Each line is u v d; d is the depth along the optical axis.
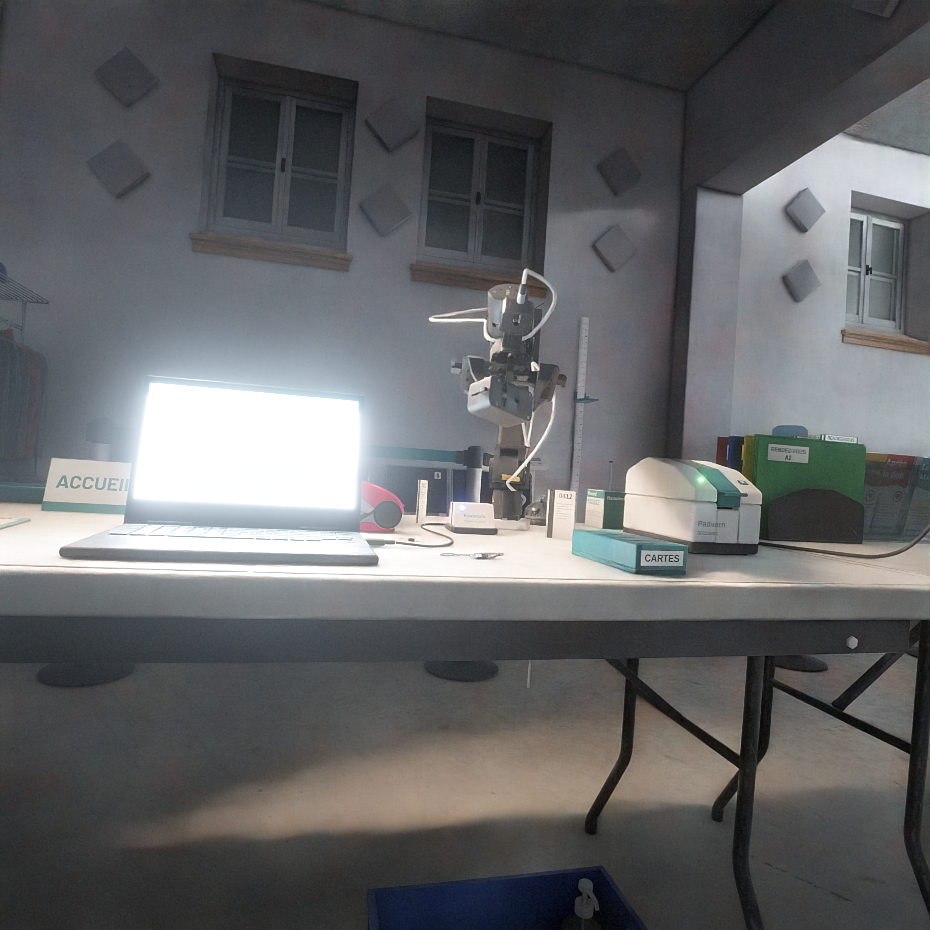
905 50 3.047
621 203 4.741
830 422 5.244
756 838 1.398
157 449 0.793
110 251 3.886
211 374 4.044
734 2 3.902
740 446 1.369
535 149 4.841
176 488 0.786
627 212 4.755
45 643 0.539
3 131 3.727
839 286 5.251
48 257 3.801
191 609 0.537
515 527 1.142
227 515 0.795
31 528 0.735
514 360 0.856
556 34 4.324
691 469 0.976
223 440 0.820
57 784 1.429
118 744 1.651
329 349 4.226
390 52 4.297
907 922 1.134
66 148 3.815
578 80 4.643
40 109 3.775
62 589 0.512
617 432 4.757
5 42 3.720
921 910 1.169
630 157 4.674
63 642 0.543
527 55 4.542
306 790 1.490
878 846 1.386
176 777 1.505
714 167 4.444
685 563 0.709
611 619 0.636
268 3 4.094
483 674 2.392
